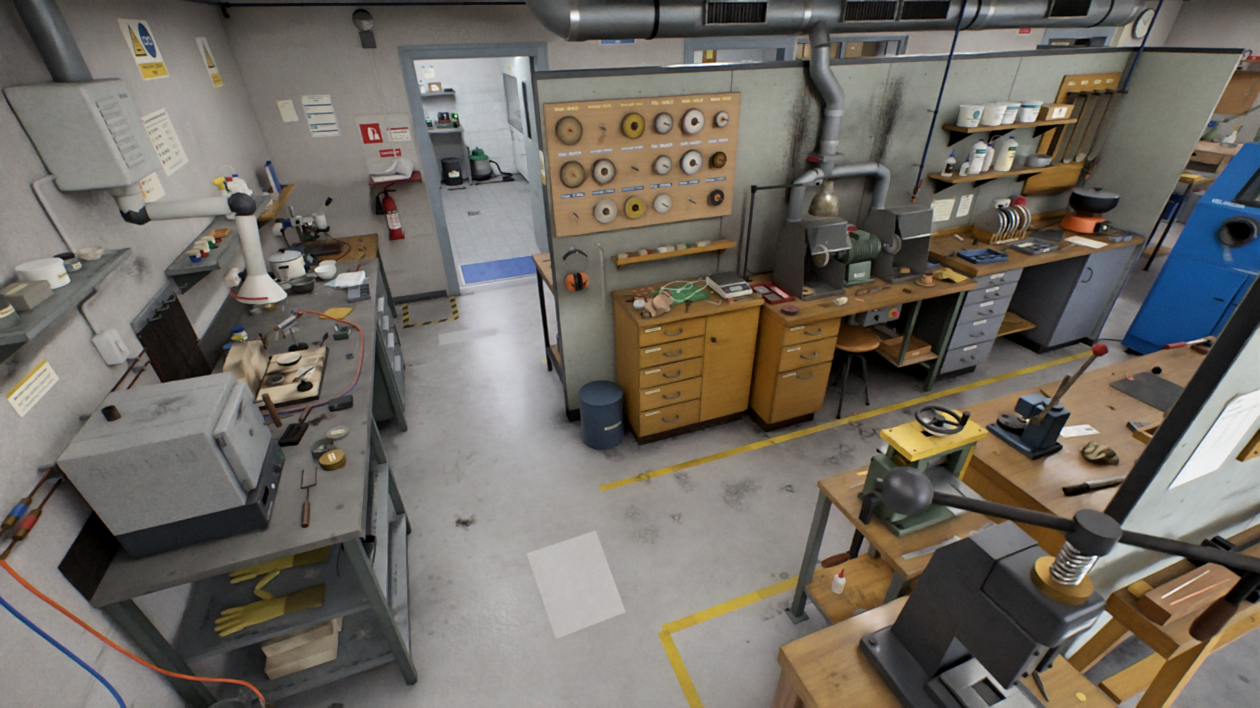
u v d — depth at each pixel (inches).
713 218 126.03
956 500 39.58
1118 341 172.28
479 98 358.13
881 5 111.90
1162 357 97.17
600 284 124.34
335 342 107.35
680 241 126.03
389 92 171.54
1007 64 133.27
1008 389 150.93
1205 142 262.24
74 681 54.95
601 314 128.45
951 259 139.06
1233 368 47.07
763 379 131.49
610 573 102.23
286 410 87.38
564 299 123.03
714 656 88.42
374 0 158.99
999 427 79.90
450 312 198.67
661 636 91.47
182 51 117.90
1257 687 82.85
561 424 141.11
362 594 76.92
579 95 102.54
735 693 83.45
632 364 123.28
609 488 121.14
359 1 157.92
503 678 86.01
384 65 167.61
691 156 114.20
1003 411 84.57
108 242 76.53
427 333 185.11
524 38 177.04
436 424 142.05
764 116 117.77
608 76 102.64
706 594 98.10
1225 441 55.38
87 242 71.93
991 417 83.34
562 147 105.38
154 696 66.01
